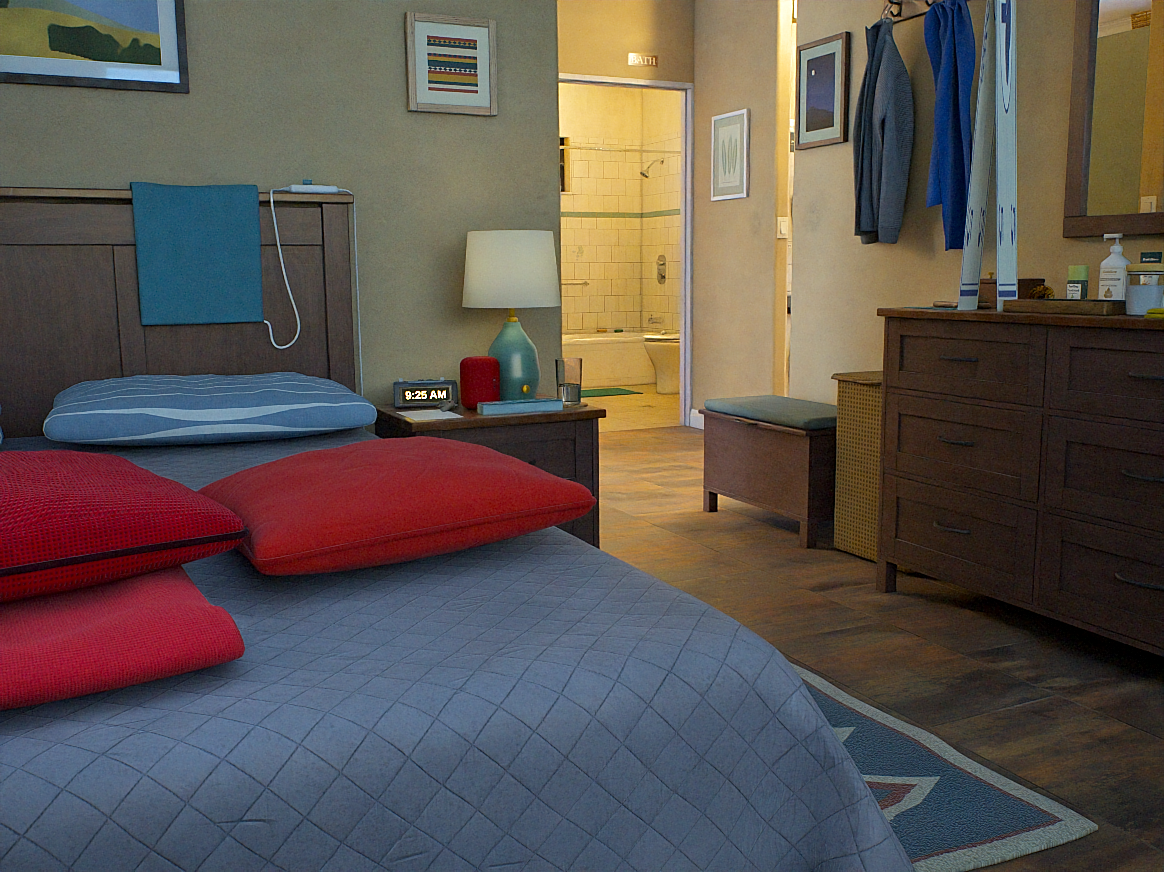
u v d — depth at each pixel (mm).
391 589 1309
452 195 3077
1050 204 3265
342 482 1351
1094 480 2573
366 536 1279
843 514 3698
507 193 3147
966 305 2967
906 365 3122
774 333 5957
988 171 2897
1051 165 3252
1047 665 2665
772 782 1120
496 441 2721
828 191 4198
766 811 1122
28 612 1109
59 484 1166
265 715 933
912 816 1925
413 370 3095
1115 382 2501
